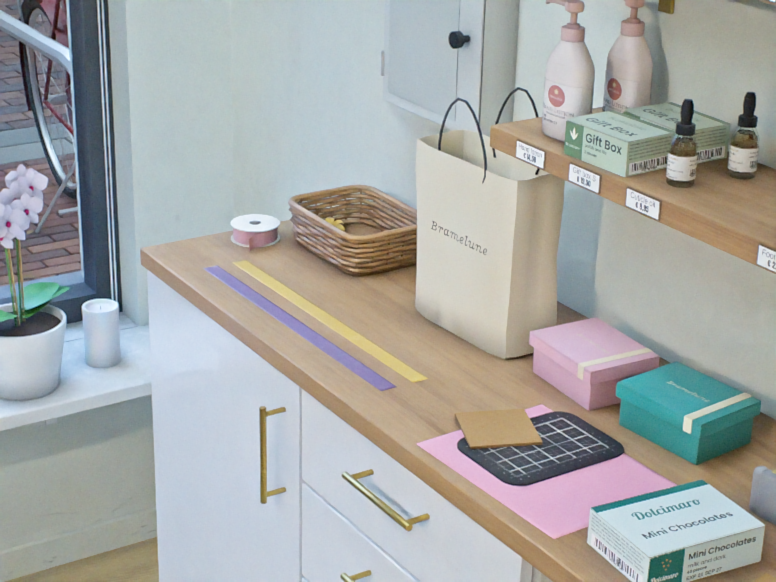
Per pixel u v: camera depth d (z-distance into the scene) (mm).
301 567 2246
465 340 2192
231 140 3164
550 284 2133
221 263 2442
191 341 2417
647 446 1916
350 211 2597
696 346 2098
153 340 2548
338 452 2073
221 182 3184
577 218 2263
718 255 2028
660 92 2062
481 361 2132
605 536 1671
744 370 2028
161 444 2606
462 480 1828
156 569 3269
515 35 2296
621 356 2017
